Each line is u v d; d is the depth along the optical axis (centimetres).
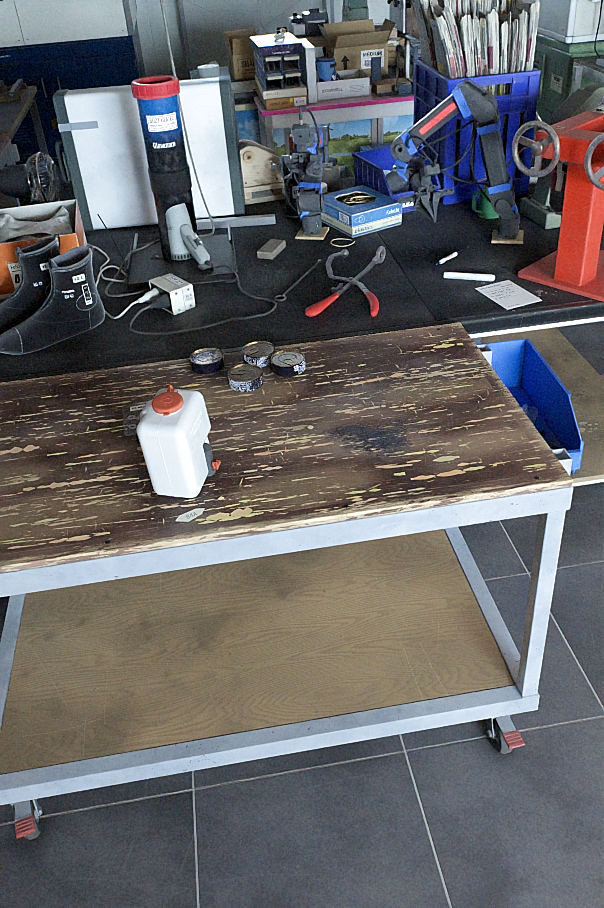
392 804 178.8
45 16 567.7
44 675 190.8
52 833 178.6
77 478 152.7
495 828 172.9
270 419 165.2
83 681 188.6
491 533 249.4
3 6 560.6
